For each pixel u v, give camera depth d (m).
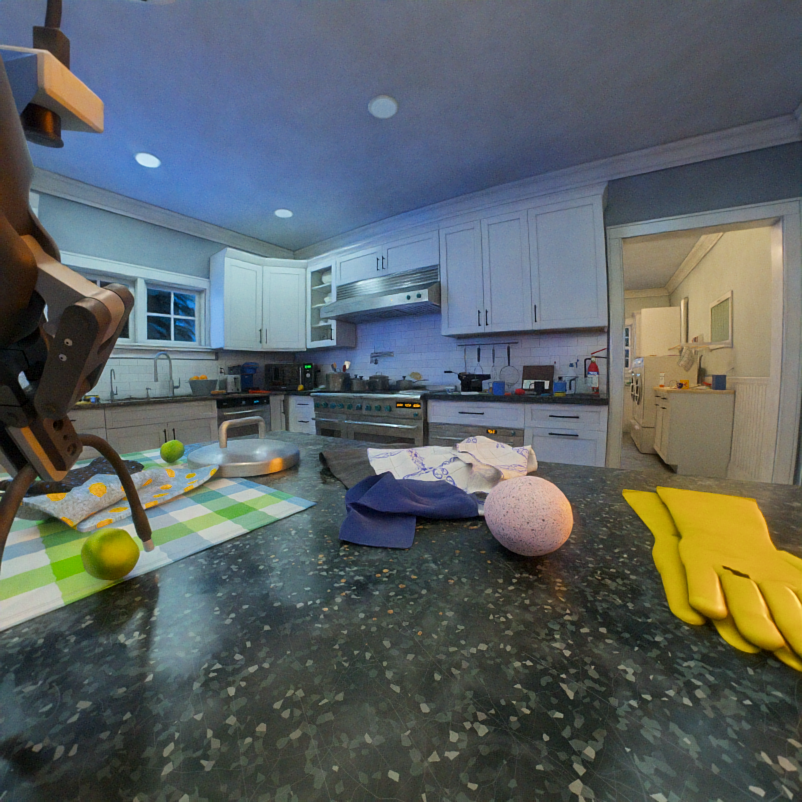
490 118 1.828
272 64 1.419
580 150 2.071
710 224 1.885
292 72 1.476
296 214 3.081
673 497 0.290
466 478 0.386
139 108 1.590
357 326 3.679
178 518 0.292
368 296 3.022
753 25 1.109
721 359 3.075
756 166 1.716
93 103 0.121
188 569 0.210
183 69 1.390
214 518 0.296
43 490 0.319
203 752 0.095
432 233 2.740
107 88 1.431
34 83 0.096
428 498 0.334
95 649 0.134
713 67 1.328
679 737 0.095
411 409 2.588
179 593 0.183
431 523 0.296
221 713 0.110
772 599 0.143
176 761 0.092
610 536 0.249
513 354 2.757
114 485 0.298
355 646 0.150
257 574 0.210
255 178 2.414
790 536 0.218
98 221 2.371
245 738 0.102
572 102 1.654
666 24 1.161
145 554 0.224
